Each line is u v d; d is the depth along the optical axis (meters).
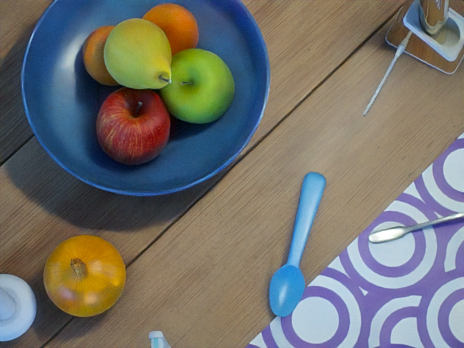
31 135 1.263
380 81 1.275
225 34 1.253
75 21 1.253
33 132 1.263
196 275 1.222
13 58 1.284
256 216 1.237
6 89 1.275
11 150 1.258
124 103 1.184
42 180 1.249
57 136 1.221
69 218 1.238
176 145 1.239
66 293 1.148
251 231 1.233
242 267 1.224
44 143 1.181
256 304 1.214
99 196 1.244
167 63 1.145
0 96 1.273
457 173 1.246
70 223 1.237
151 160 1.230
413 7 1.234
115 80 1.227
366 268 1.221
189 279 1.221
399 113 1.265
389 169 1.249
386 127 1.261
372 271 1.220
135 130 1.168
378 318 1.208
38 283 1.221
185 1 1.261
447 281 1.217
